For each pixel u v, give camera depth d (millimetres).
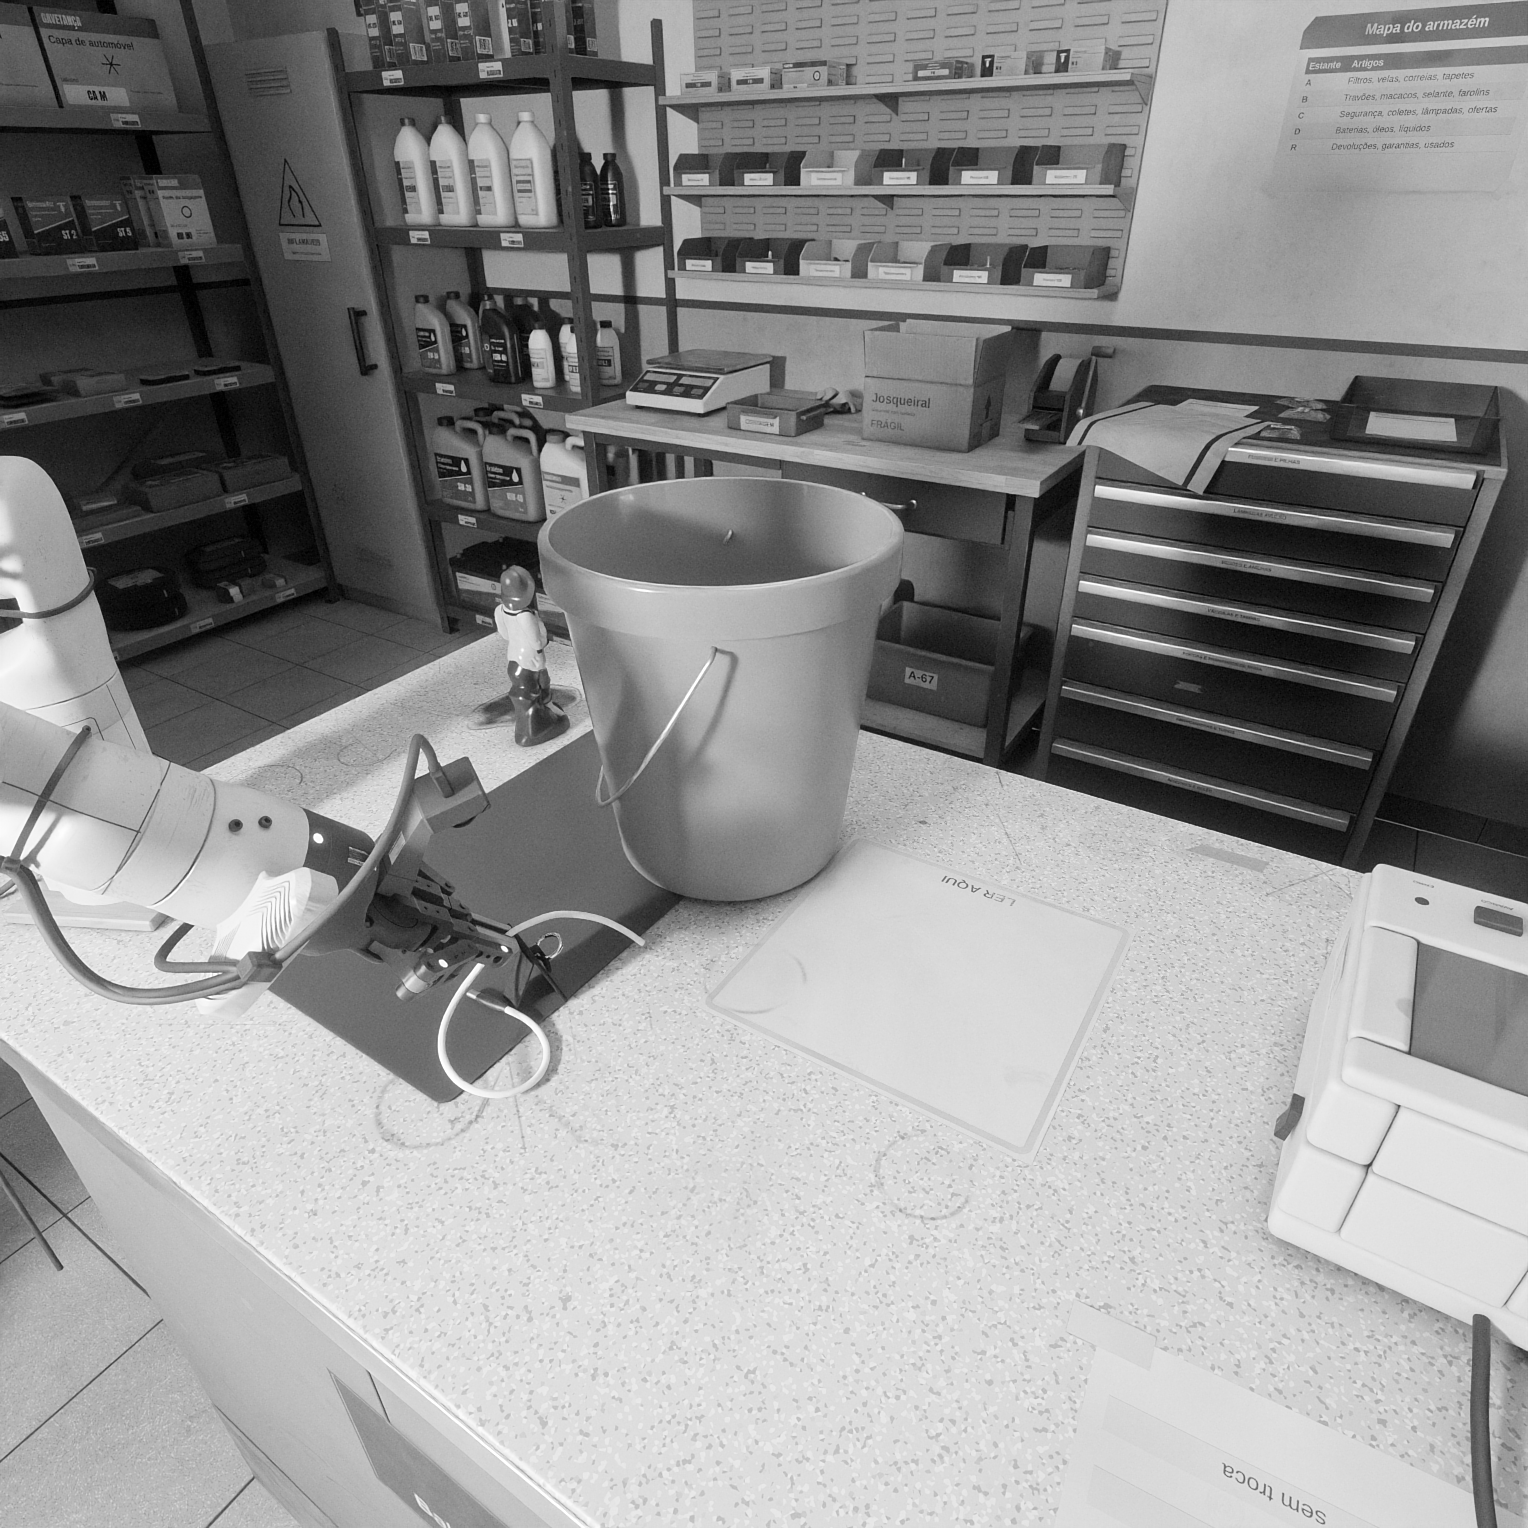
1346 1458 434
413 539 3453
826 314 2708
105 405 2994
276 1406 914
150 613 3319
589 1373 468
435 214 2902
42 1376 1371
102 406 2988
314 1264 516
